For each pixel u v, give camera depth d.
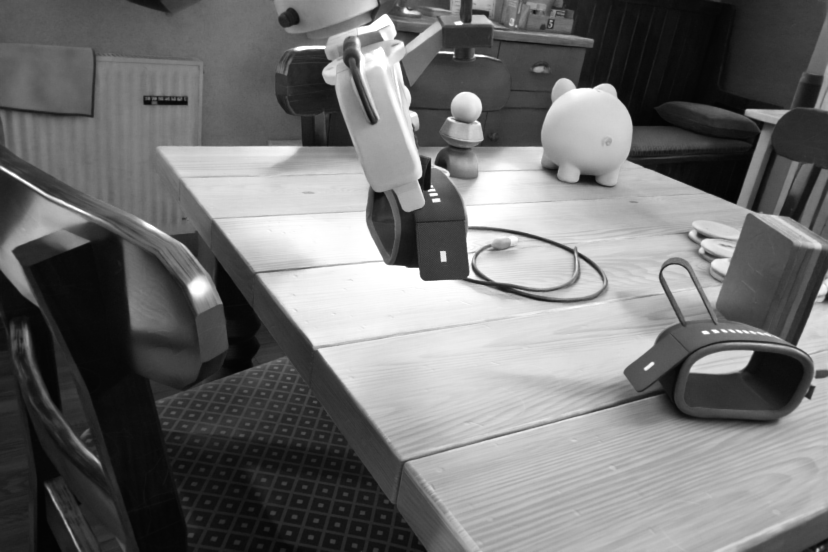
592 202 1.072
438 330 0.628
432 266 0.580
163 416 0.886
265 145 2.478
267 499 0.778
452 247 0.585
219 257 0.777
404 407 0.513
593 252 0.871
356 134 0.444
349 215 0.864
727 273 0.749
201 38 2.208
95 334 0.425
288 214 0.838
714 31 3.525
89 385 0.437
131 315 0.408
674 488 0.473
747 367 0.608
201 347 0.390
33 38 1.956
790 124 1.418
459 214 0.592
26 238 0.452
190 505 0.757
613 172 1.158
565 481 0.463
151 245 0.376
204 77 2.263
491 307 0.686
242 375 1.000
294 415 0.922
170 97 2.133
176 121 2.176
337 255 0.747
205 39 2.216
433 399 0.528
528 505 0.437
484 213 0.947
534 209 0.997
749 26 3.447
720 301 0.757
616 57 3.221
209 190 0.872
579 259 0.841
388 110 0.440
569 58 2.603
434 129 2.396
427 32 0.514
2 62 1.846
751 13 3.432
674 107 3.335
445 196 0.602
